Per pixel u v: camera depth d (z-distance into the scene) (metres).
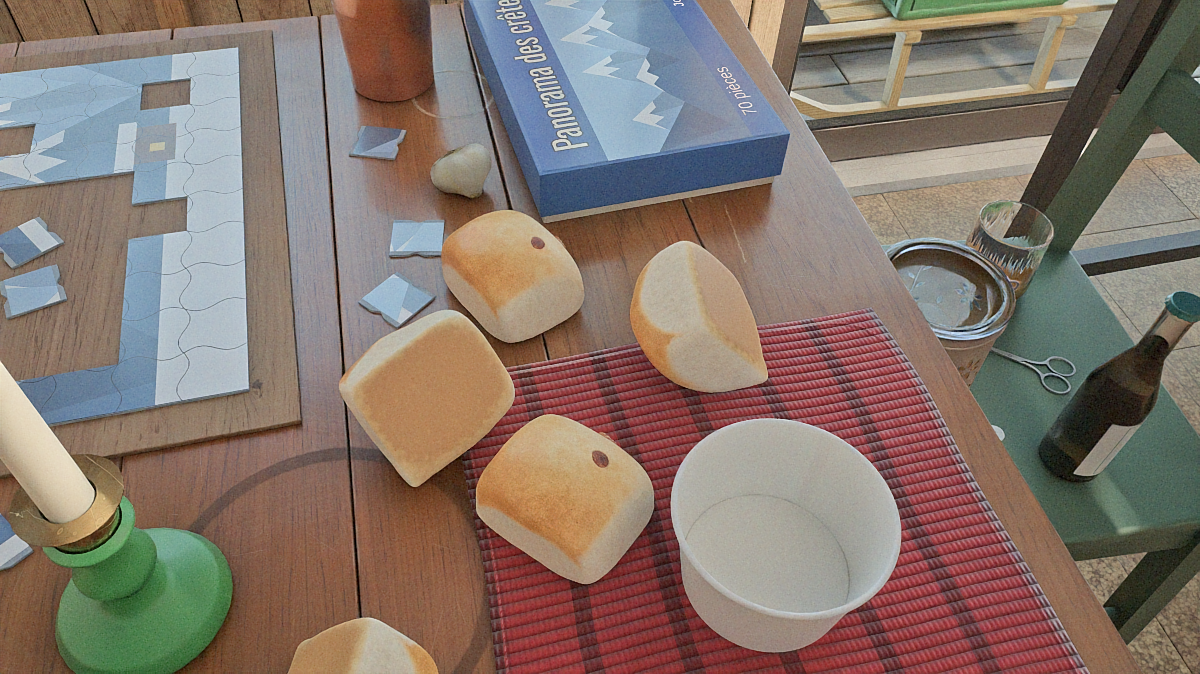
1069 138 1.242
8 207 0.698
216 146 0.748
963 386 0.615
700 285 0.559
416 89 0.803
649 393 0.600
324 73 0.830
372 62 0.771
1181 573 0.991
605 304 0.655
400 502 0.547
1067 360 1.018
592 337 0.634
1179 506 0.904
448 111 0.797
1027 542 0.540
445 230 0.700
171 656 0.471
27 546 0.519
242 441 0.572
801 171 0.757
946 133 1.966
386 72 0.778
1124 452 0.944
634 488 0.502
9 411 0.359
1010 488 0.564
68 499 0.404
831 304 0.660
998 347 1.032
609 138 0.697
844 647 0.494
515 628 0.495
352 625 0.425
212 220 0.691
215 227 0.686
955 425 0.594
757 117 0.719
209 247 0.672
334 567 0.519
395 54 0.766
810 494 0.531
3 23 1.274
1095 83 1.180
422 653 0.431
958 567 0.525
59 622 0.479
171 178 0.721
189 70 0.815
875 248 0.699
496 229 0.617
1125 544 0.930
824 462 0.511
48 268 0.654
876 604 0.511
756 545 0.523
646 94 0.735
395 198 0.722
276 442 0.572
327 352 0.620
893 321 0.651
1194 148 0.934
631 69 0.757
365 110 0.795
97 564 0.438
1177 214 1.886
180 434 0.569
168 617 0.477
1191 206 1.904
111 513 0.413
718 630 0.492
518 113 0.715
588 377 0.607
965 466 0.570
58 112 0.771
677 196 0.726
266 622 0.497
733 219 0.716
